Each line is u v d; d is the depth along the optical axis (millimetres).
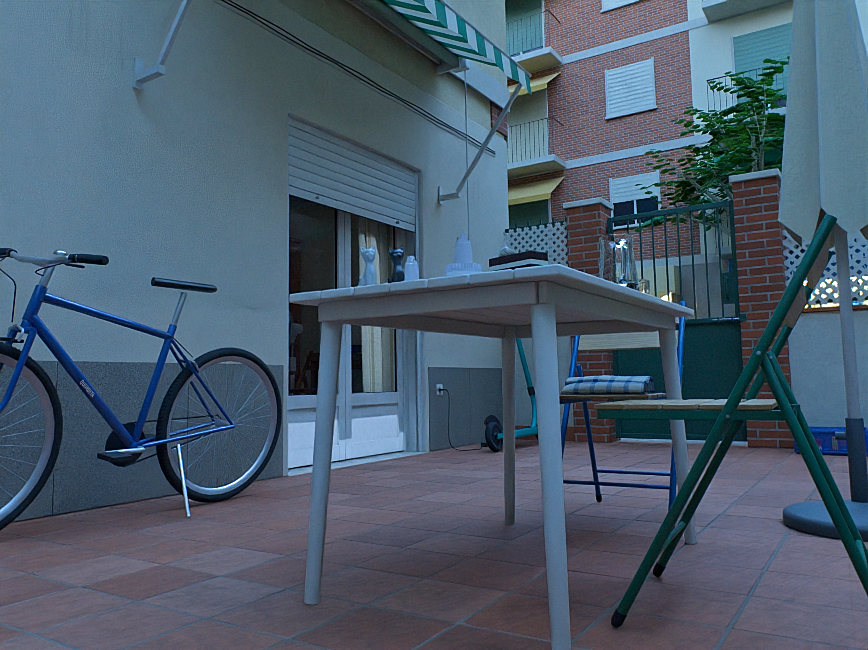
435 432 5173
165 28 3402
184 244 3412
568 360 5850
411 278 1864
